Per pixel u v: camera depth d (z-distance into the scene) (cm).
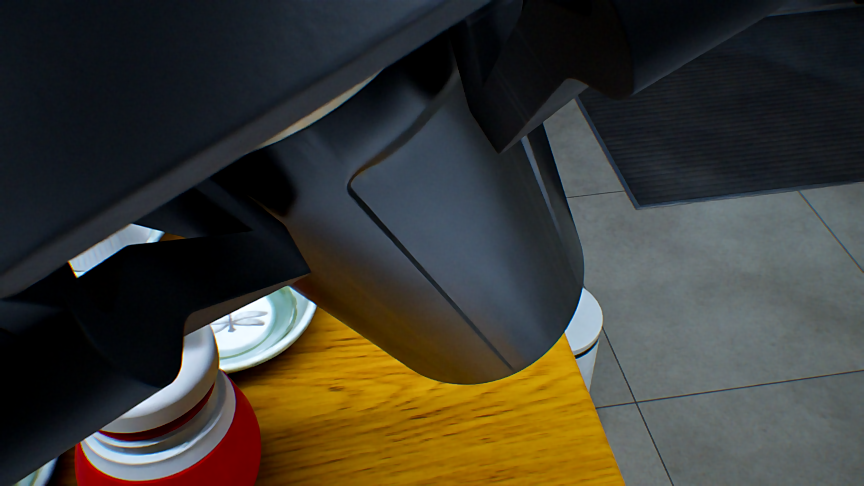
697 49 8.3
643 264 188.0
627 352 169.4
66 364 7.7
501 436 42.2
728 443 154.2
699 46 8.2
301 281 18.8
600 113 231.0
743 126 226.6
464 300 21.0
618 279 184.5
